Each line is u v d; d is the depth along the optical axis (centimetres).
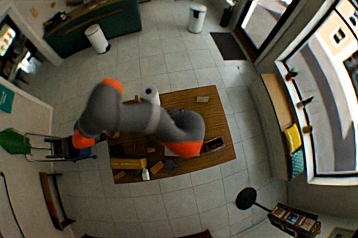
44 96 189.3
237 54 222.7
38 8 79.2
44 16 108.7
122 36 229.4
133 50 217.4
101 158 165.3
